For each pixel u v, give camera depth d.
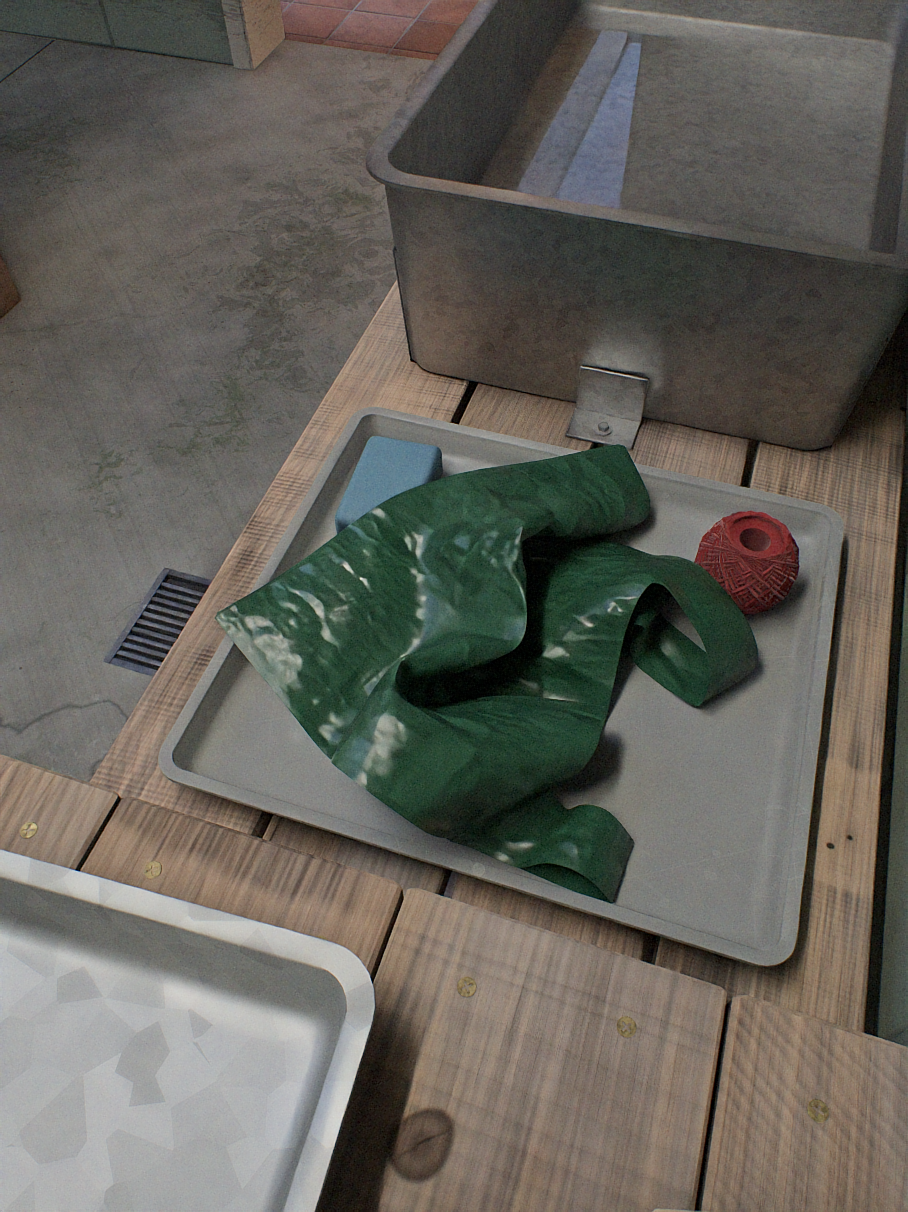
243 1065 0.314
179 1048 0.317
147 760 0.653
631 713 0.666
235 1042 0.318
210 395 1.864
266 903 0.350
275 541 0.770
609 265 0.731
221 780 0.638
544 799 0.618
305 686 0.664
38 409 1.845
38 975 0.332
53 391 1.876
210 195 2.297
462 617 0.682
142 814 0.372
